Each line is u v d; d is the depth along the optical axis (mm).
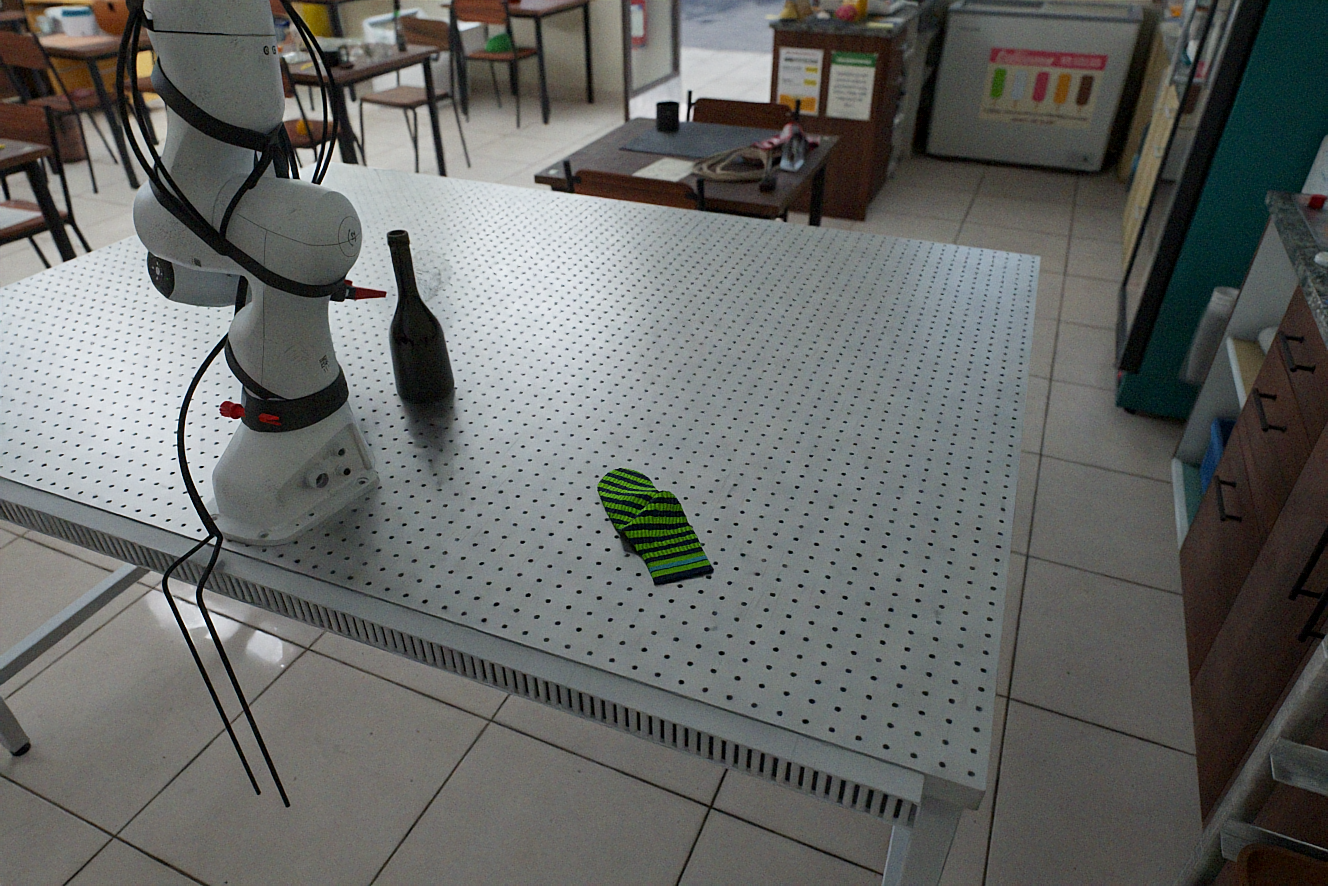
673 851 1631
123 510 1063
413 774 1770
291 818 1689
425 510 1062
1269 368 1814
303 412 1019
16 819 1688
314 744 1830
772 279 1645
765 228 1873
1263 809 1323
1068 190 4884
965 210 4609
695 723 803
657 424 1223
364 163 4470
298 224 880
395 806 1710
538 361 1378
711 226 1884
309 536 1022
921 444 1180
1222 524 1875
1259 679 1462
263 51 856
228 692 1945
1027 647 2052
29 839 1653
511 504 1072
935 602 929
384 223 1903
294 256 893
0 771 1777
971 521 1043
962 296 1580
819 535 1022
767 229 1868
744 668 854
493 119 6246
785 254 1750
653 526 1010
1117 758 1798
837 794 773
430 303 1559
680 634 891
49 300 1572
